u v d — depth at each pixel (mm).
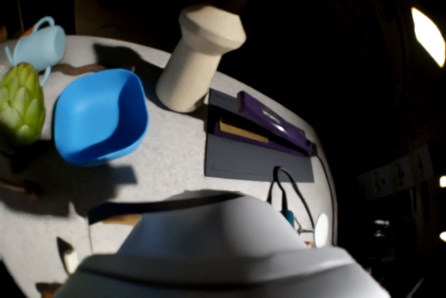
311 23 851
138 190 129
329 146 2760
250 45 1052
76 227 76
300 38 1184
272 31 1020
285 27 1107
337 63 1194
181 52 115
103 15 607
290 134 200
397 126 1165
